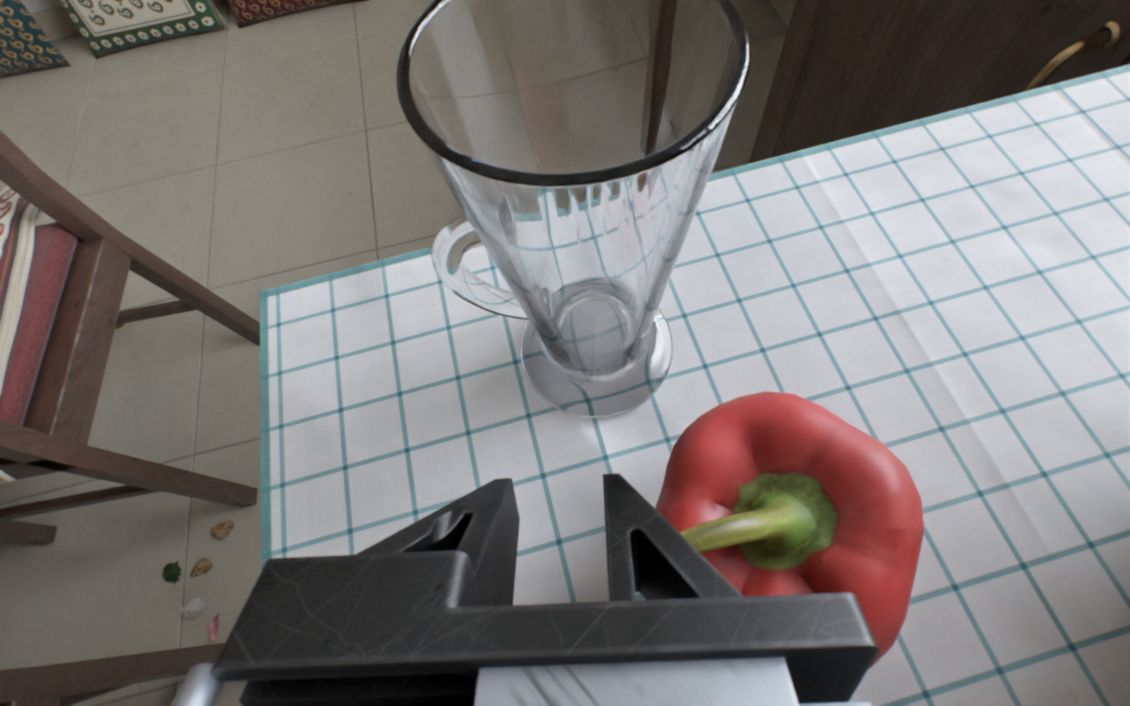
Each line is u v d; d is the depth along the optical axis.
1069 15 0.512
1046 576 0.198
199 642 1.026
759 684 0.067
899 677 0.188
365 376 0.253
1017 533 0.205
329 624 0.074
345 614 0.075
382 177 1.511
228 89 1.721
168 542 1.112
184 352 1.308
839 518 0.150
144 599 1.067
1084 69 0.503
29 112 1.740
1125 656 0.186
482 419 0.240
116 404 1.259
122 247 0.952
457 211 1.440
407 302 0.269
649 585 0.121
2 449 0.704
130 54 1.836
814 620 0.070
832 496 0.152
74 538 1.129
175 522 1.129
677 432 0.231
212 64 1.782
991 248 0.259
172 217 1.500
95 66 1.820
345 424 0.243
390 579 0.079
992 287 0.250
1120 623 0.190
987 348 0.238
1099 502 0.208
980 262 0.256
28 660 1.033
